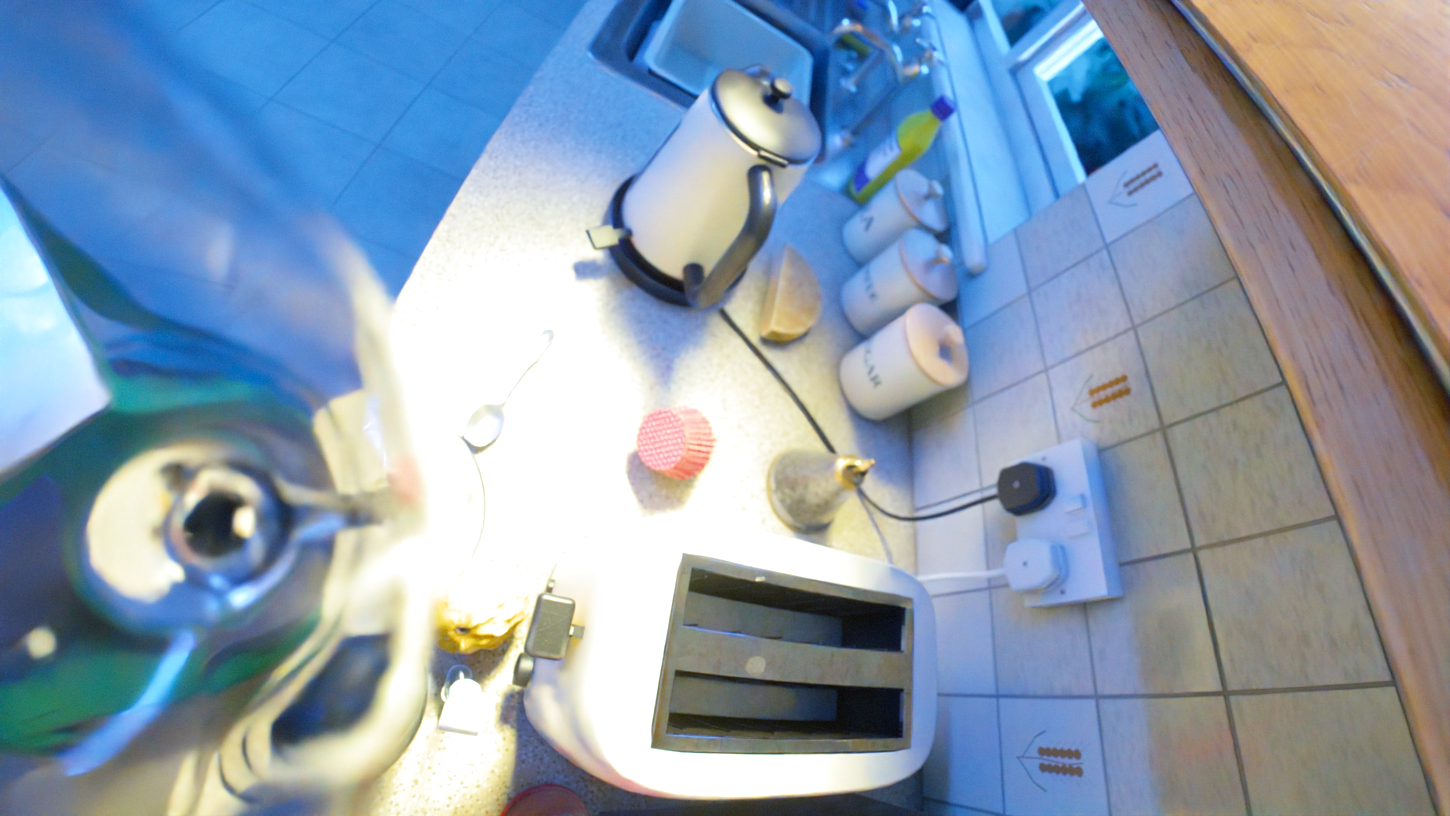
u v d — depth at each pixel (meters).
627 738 0.229
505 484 0.403
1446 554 0.105
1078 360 0.552
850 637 0.401
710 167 0.460
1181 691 0.357
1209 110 0.203
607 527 0.442
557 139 0.571
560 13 1.869
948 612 0.575
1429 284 0.111
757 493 0.551
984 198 0.806
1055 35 1.031
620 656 0.245
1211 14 0.190
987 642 0.519
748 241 0.440
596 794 0.344
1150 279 0.507
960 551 0.593
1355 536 0.124
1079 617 0.451
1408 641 0.106
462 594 0.300
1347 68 0.141
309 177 1.104
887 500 0.658
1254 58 0.170
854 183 0.876
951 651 0.551
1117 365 0.510
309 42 1.209
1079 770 0.393
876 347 0.645
